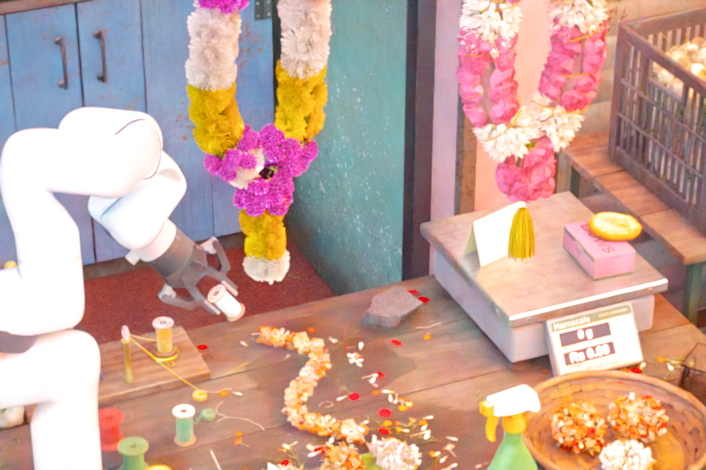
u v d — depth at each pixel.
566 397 3.081
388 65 4.143
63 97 4.487
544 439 3.017
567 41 2.321
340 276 4.697
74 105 4.508
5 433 3.040
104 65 4.446
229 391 3.140
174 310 4.689
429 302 3.378
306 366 3.163
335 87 4.467
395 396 3.132
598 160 3.797
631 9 4.083
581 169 3.781
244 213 2.287
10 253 4.625
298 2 2.147
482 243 3.235
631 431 2.972
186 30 4.535
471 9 2.273
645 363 3.216
